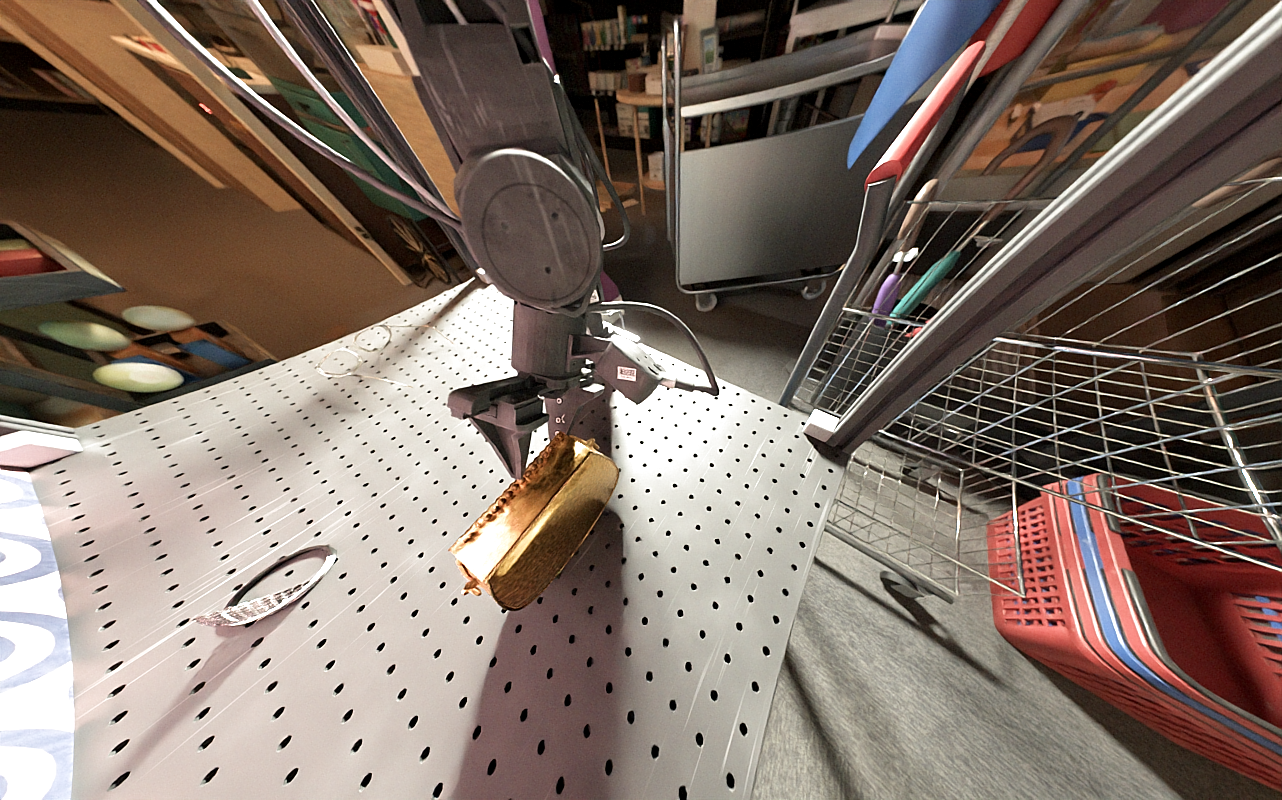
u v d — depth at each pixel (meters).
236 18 1.477
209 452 0.450
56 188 3.309
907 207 0.924
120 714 0.298
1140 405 0.358
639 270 2.209
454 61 0.153
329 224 2.714
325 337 1.922
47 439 0.459
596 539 0.327
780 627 0.271
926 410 1.261
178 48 1.569
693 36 2.259
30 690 0.305
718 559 0.306
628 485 0.363
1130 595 0.649
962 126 1.466
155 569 0.362
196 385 1.002
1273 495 1.020
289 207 3.256
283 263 2.551
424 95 0.163
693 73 2.005
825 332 0.443
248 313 2.111
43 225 2.839
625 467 0.379
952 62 0.783
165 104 2.810
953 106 0.523
